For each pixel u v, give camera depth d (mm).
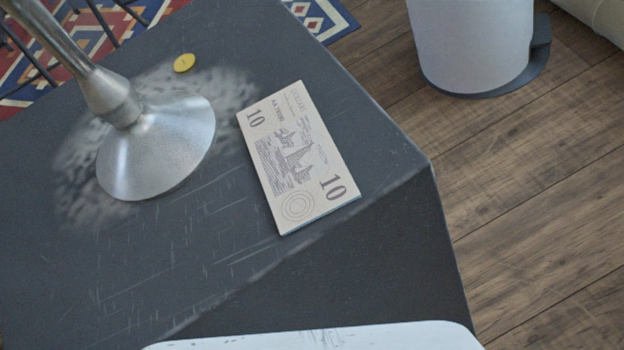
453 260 516
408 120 1448
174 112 462
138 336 381
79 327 402
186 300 384
